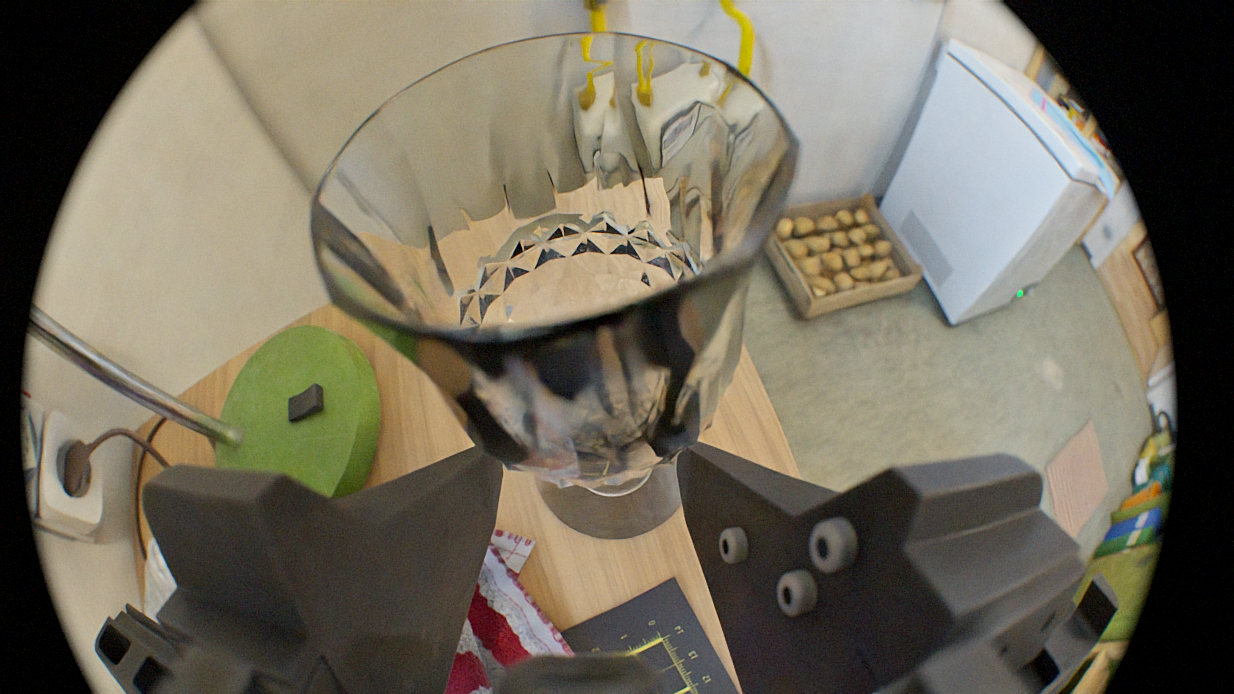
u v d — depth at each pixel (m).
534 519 0.191
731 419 0.198
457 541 0.082
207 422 0.165
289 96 0.487
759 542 0.068
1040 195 0.525
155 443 0.229
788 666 0.056
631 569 0.181
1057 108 0.421
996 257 0.792
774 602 0.062
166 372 0.304
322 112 0.560
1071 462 0.909
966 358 1.094
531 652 0.163
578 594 0.180
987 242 0.806
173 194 0.298
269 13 0.296
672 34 0.630
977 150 0.675
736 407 0.200
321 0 0.336
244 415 0.197
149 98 0.181
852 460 1.040
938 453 1.015
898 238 1.134
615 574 0.181
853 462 1.038
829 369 1.124
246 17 0.271
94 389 0.183
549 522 0.190
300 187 0.676
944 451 1.014
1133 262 1.175
